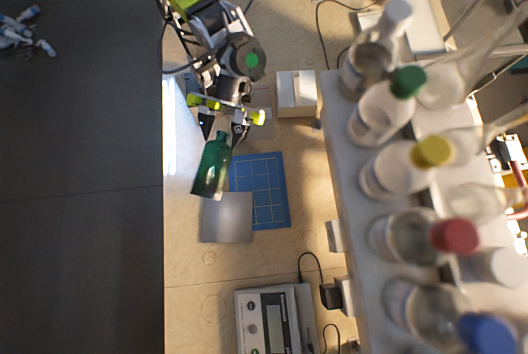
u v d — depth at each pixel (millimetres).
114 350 1436
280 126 894
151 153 1725
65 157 1721
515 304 342
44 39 1959
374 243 333
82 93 1841
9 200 1650
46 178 1686
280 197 828
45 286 1521
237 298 731
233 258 786
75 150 1733
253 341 694
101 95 1837
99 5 2037
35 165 1708
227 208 814
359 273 352
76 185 1673
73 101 1826
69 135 1761
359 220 370
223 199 822
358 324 666
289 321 679
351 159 393
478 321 210
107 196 1654
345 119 410
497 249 325
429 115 411
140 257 1559
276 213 816
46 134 1763
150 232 1596
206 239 793
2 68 1896
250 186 838
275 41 982
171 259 786
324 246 793
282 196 829
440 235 228
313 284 766
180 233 805
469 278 350
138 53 1923
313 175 850
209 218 809
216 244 796
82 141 1749
